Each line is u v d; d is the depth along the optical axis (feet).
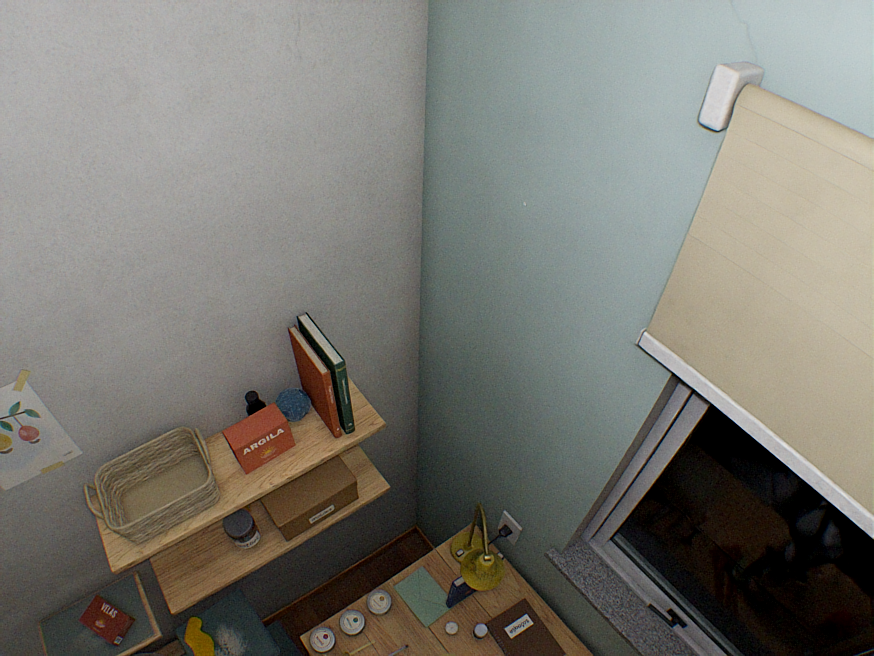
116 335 2.636
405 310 4.224
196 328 2.992
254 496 3.303
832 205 1.274
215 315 3.032
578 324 2.799
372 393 4.649
